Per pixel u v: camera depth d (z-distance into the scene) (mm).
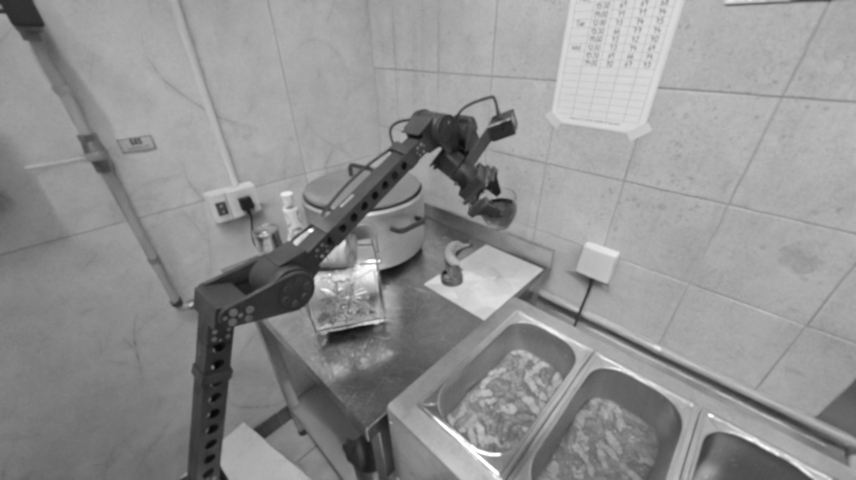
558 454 574
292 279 472
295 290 482
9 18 579
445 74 1023
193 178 944
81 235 819
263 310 453
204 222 1005
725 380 787
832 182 572
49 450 929
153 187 887
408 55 1092
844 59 515
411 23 1036
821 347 666
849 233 583
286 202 774
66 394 912
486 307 868
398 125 1255
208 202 963
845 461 694
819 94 544
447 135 643
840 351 649
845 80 522
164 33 797
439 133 622
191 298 1056
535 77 843
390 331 798
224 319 415
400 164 594
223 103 932
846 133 541
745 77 594
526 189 986
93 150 746
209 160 957
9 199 717
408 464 597
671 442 539
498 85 919
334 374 695
